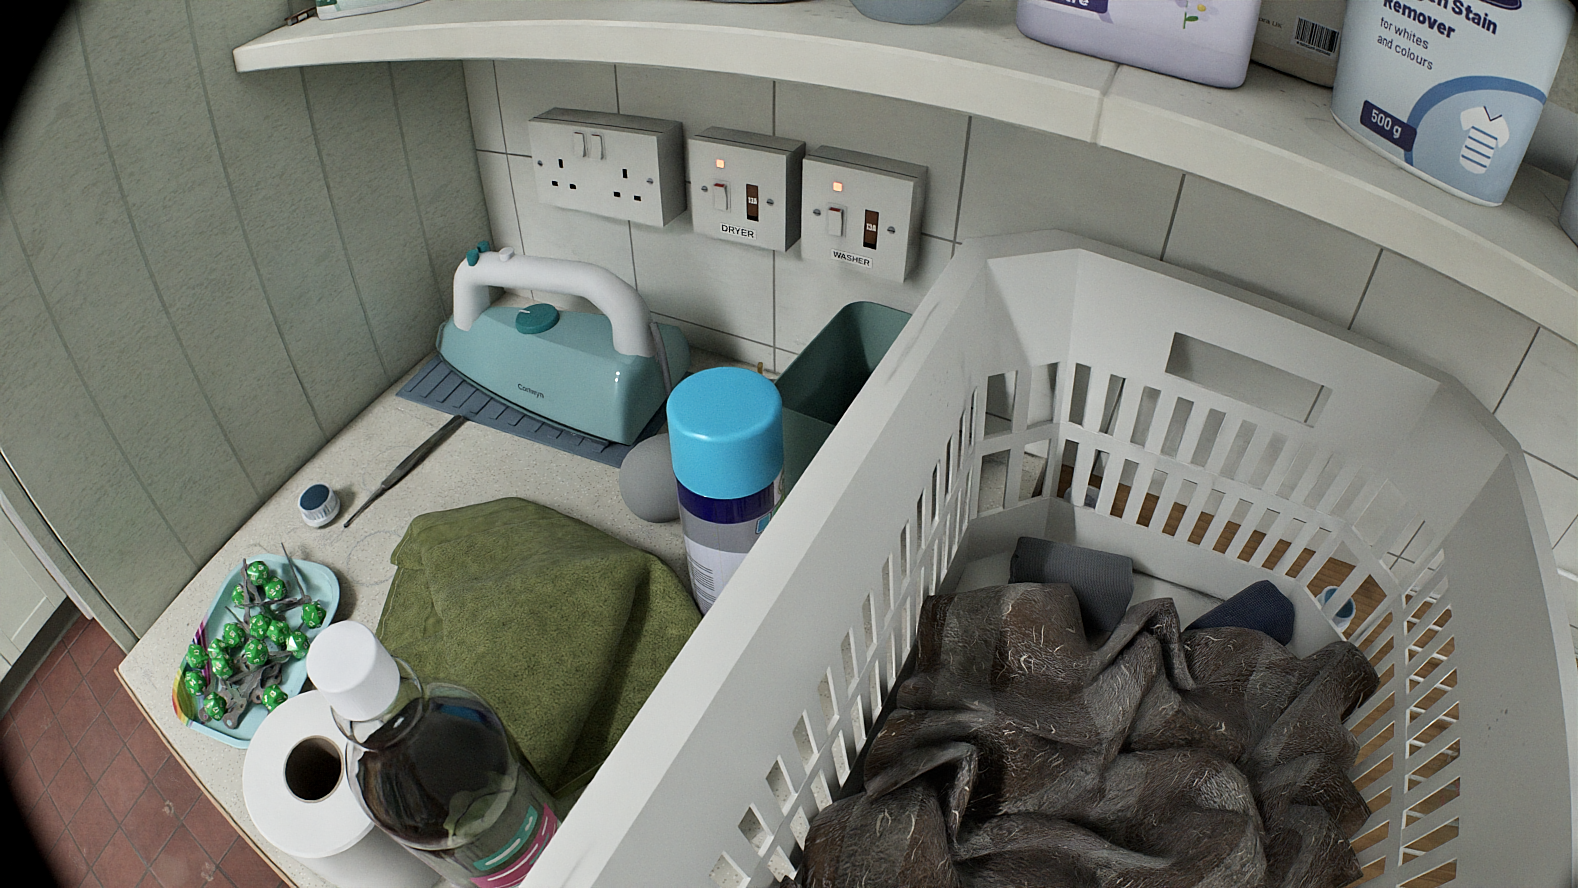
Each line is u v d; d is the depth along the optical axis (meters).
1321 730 0.387
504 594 0.483
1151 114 0.240
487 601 0.477
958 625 0.477
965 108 0.270
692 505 0.449
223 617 0.514
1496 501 0.356
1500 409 0.440
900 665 0.480
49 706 1.189
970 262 0.461
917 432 0.402
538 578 0.495
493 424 0.693
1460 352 0.436
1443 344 0.441
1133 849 0.386
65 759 1.103
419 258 0.722
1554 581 0.283
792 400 0.588
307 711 0.370
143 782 1.136
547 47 0.323
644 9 0.320
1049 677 0.461
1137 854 0.356
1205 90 0.268
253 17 0.425
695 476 0.430
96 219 0.364
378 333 0.703
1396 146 0.234
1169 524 0.634
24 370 0.334
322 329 0.631
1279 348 0.454
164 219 0.427
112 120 0.344
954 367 0.443
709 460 0.418
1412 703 0.370
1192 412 0.506
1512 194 0.258
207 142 0.439
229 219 0.490
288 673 0.489
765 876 0.341
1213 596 0.572
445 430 0.678
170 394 0.483
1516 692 0.271
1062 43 0.282
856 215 0.573
